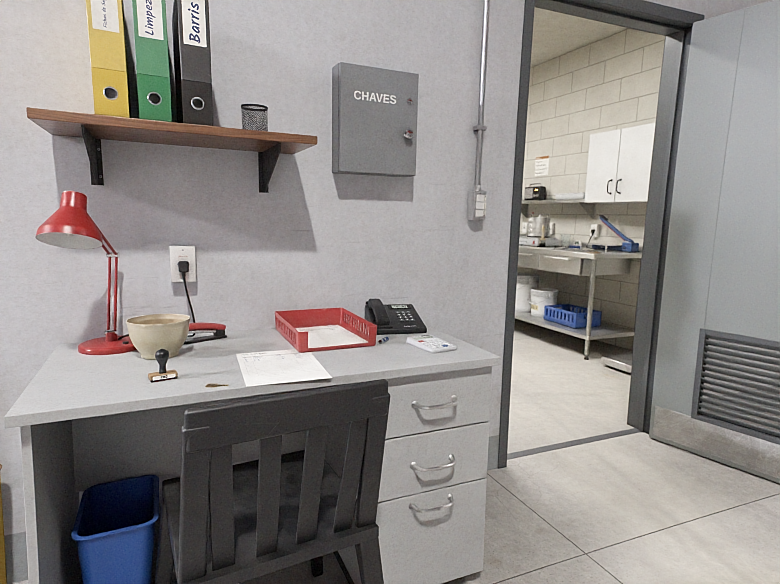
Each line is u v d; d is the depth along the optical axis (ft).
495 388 7.477
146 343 4.482
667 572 5.584
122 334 5.328
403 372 4.504
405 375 4.516
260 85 5.551
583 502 6.857
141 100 4.278
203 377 4.142
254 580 5.283
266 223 5.776
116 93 4.327
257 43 5.483
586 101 16.094
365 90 5.740
